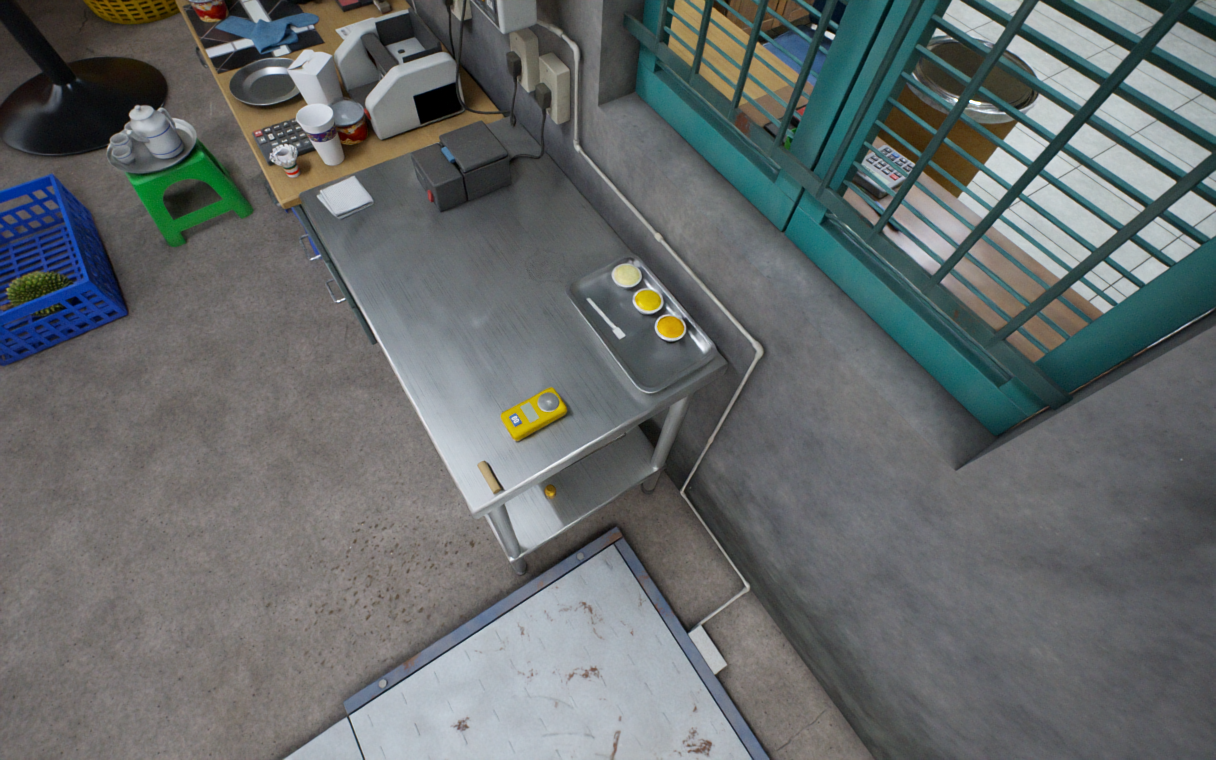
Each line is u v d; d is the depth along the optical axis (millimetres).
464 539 1676
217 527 1668
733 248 950
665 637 1509
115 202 2275
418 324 1085
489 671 1455
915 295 788
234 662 1500
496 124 1375
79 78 2461
